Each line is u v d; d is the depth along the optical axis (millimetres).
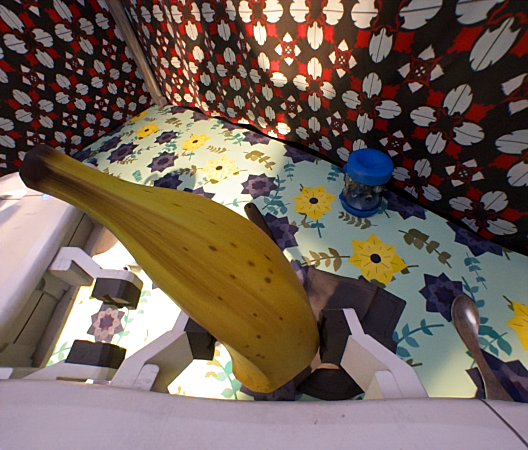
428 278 325
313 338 82
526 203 279
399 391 60
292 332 70
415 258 346
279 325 65
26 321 98
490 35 224
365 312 295
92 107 690
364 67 307
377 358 72
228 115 634
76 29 572
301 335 74
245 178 499
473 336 270
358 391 261
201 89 619
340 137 435
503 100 237
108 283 101
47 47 560
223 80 542
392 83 300
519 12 207
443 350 269
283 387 278
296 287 67
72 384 56
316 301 328
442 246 350
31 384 56
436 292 312
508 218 304
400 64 279
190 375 299
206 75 577
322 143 493
